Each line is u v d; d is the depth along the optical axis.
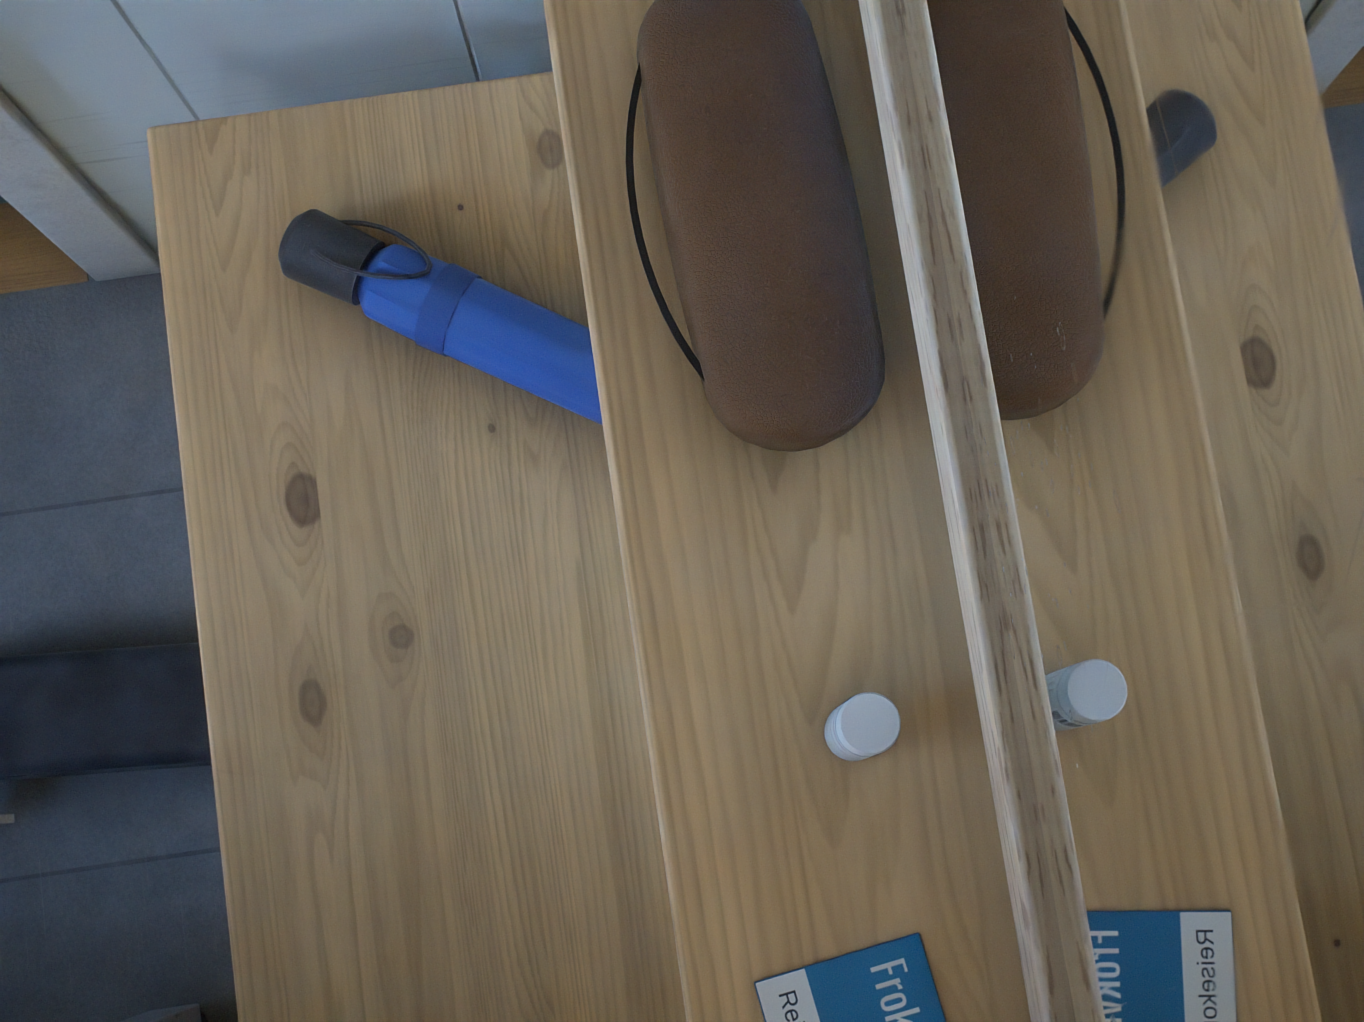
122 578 1.610
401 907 1.116
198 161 1.190
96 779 1.583
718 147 0.605
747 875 0.608
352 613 1.144
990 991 0.602
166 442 1.629
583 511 1.154
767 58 0.613
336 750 1.131
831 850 0.610
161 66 1.272
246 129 1.193
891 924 0.606
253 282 1.177
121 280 1.653
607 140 0.648
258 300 1.175
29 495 1.622
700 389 0.634
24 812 1.579
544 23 1.289
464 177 1.188
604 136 0.648
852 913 0.606
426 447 1.160
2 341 1.644
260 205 1.185
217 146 1.192
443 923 1.114
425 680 1.137
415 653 1.140
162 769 1.584
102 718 1.482
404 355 1.170
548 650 1.140
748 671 0.619
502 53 1.328
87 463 1.626
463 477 1.157
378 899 1.116
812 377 0.597
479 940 1.113
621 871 1.119
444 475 1.157
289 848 1.121
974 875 0.608
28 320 1.647
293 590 1.146
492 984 1.108
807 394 0.597
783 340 0.597
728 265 0.600
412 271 1.128
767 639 0.621
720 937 0.605
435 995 1.107
